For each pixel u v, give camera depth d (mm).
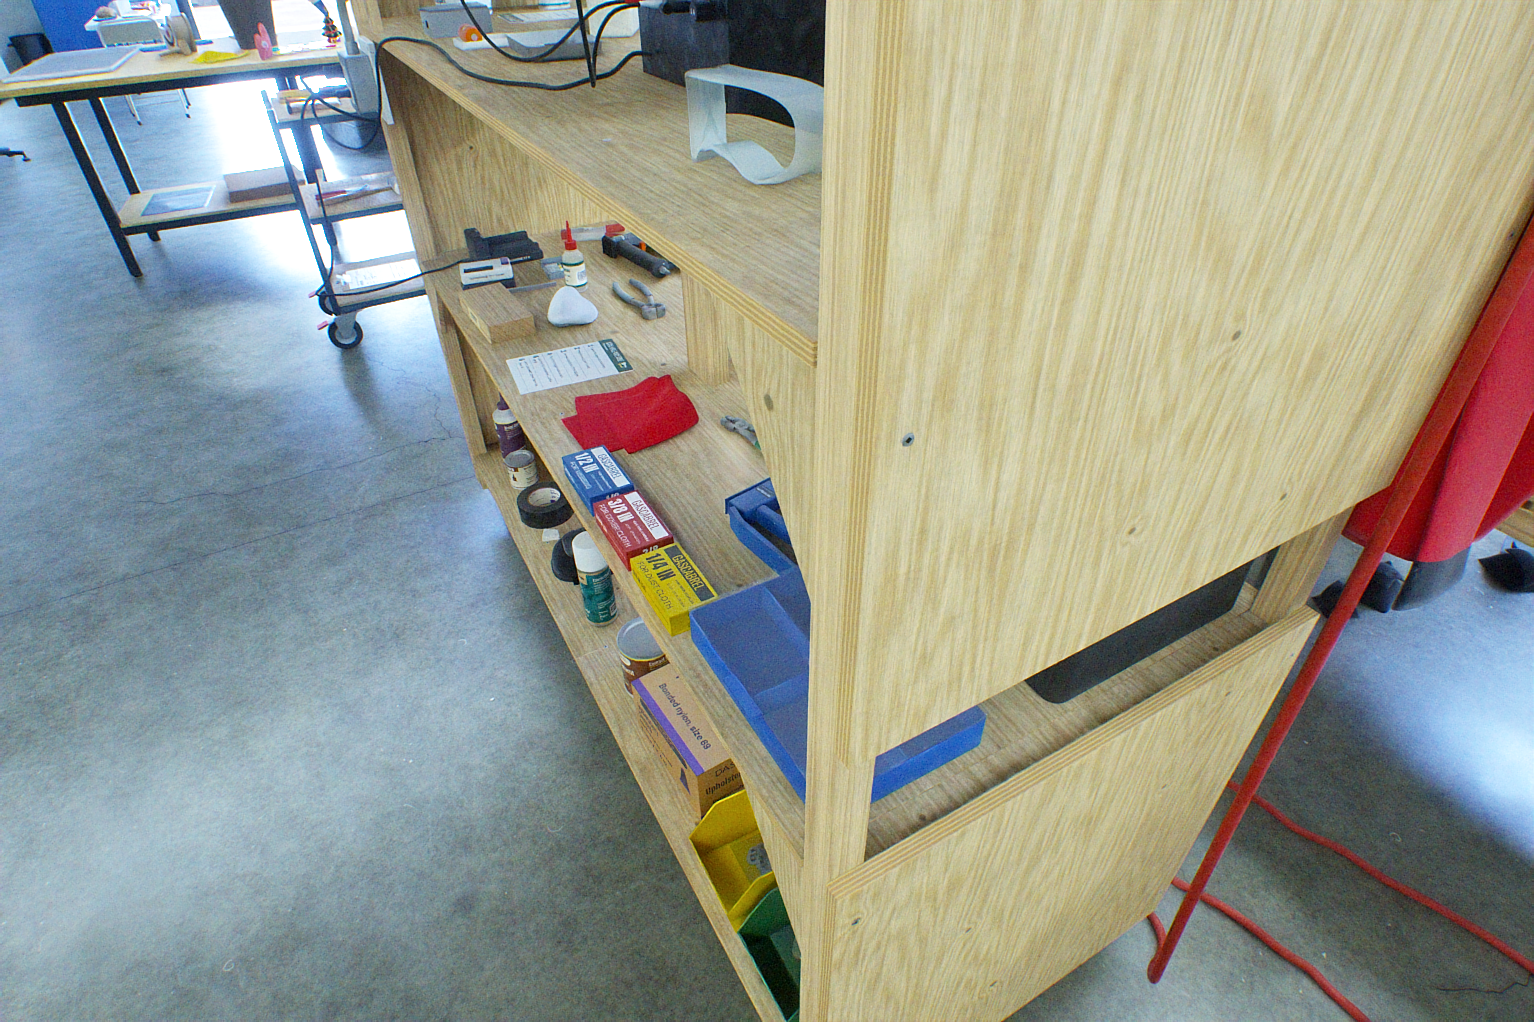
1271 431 611
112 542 2311
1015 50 320
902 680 532
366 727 1785
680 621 931
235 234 4454
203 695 1859
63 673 1914
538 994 1345
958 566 494
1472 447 742
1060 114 349
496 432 2156
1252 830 1559
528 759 1716
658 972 1372
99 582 2174
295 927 1434
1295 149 444
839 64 334
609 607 1699
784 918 1194
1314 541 862
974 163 340
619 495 1104
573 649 1665
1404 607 836
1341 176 480
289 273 3961
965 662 561
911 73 303
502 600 2102
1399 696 1809
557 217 2050
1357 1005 1303
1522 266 587
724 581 1013
